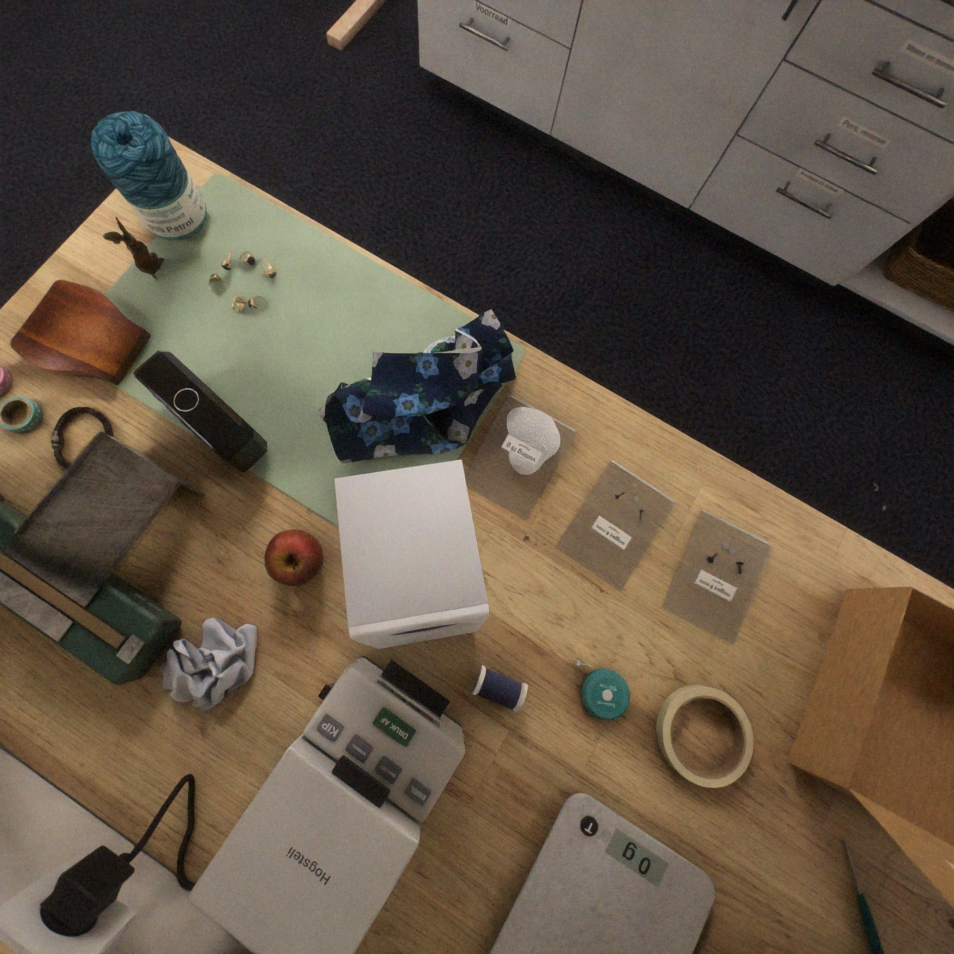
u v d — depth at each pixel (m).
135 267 0.660
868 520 1.570
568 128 1.679
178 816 0.522
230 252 0.650
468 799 0.537
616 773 0.549
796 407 1.646
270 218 0.685
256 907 0.393
